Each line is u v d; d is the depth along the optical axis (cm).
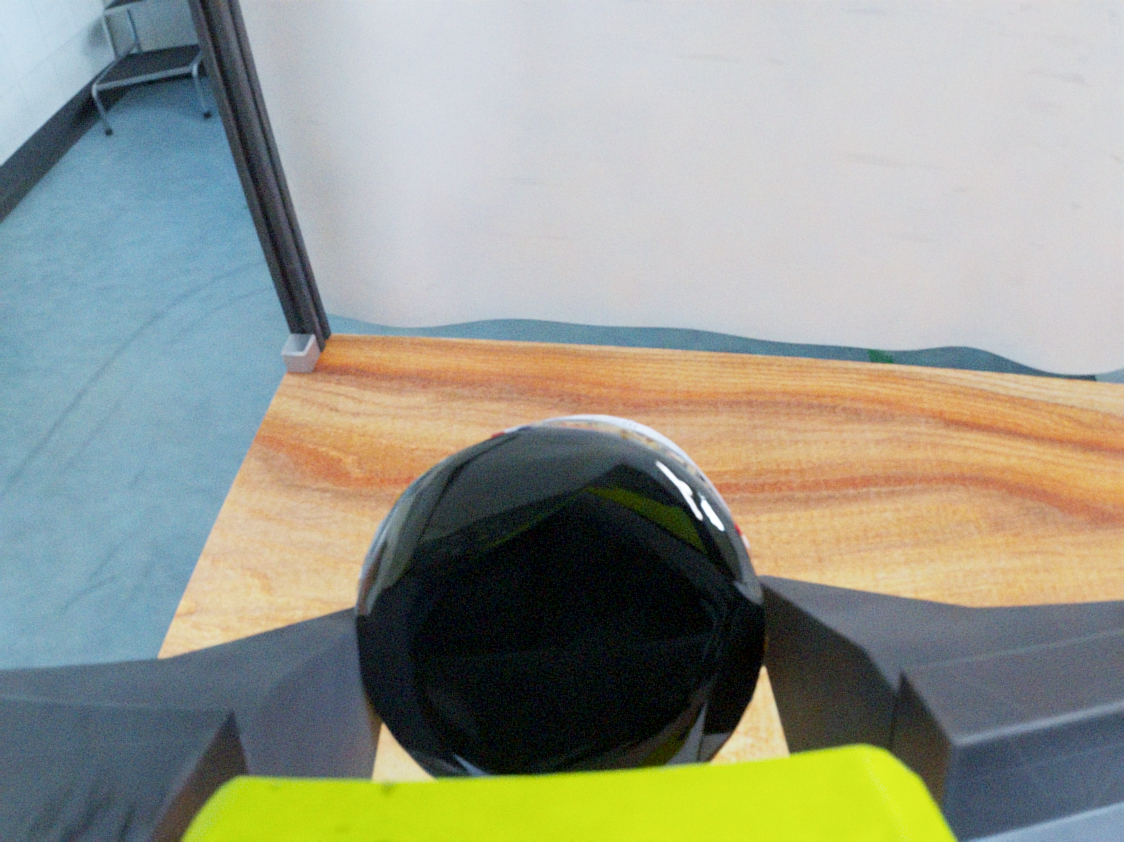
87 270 208.4
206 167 239.5
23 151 250.9
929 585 40.9
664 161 46.5
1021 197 43.7
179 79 292.4
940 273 47.9
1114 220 41.6
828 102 41.3
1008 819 5.4
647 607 9.9
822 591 10.4
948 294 49.2
